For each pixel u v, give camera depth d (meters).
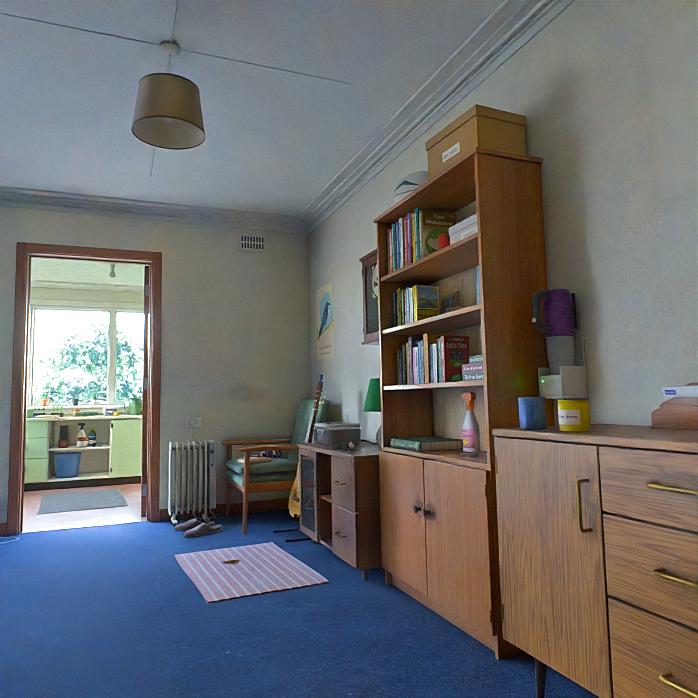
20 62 2.589
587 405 1.571
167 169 3.814
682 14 1.706
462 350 2.525
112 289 6.860
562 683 1.800
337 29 2.402
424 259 2.503
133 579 2.945
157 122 2.577
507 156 2.172
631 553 1.306
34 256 4.285
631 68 1.874
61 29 2.366
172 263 4.584
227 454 4.543
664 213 1.751
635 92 1.858
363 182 3.903
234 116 3.121
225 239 4.763
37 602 2.632
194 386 4.558
